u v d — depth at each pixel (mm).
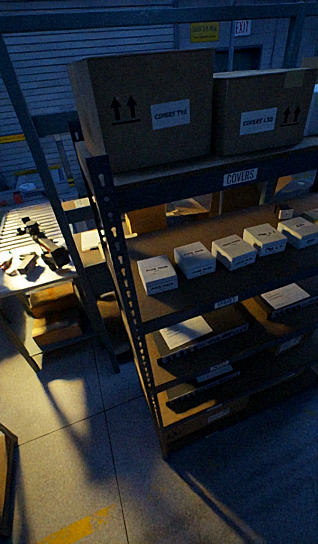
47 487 1536
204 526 1355
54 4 3162
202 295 842
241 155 602
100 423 1794
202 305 826
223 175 577
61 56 3455
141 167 585
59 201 1146
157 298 847
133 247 1102
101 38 3492
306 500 1404
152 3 3469
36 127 990
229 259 909
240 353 1119
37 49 3335
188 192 571
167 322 812
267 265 938
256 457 1573
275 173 625
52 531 1385
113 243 575
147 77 492
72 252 1313
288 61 1153
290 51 1130
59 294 2204
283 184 2079
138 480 1529
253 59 4496
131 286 667
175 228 1204
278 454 1576
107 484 1525
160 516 1398
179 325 1201
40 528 1398
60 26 836
